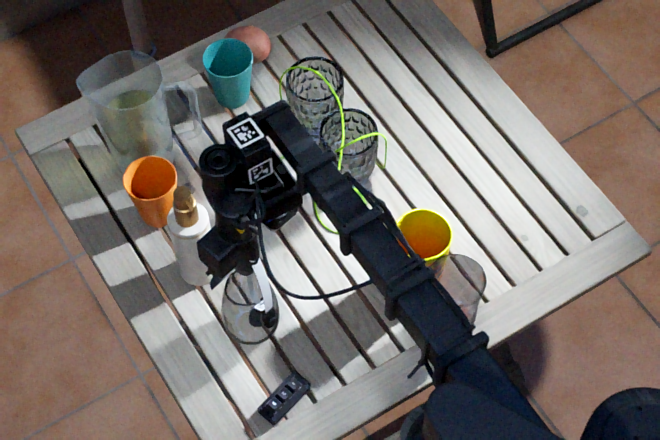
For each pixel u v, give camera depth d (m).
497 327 1.675
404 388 1.630
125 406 2.392
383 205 1.247
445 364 1.149
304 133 1.306
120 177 1.813
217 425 1.606
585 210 1.770
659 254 2.553
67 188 1.802
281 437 1.596
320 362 1.653
